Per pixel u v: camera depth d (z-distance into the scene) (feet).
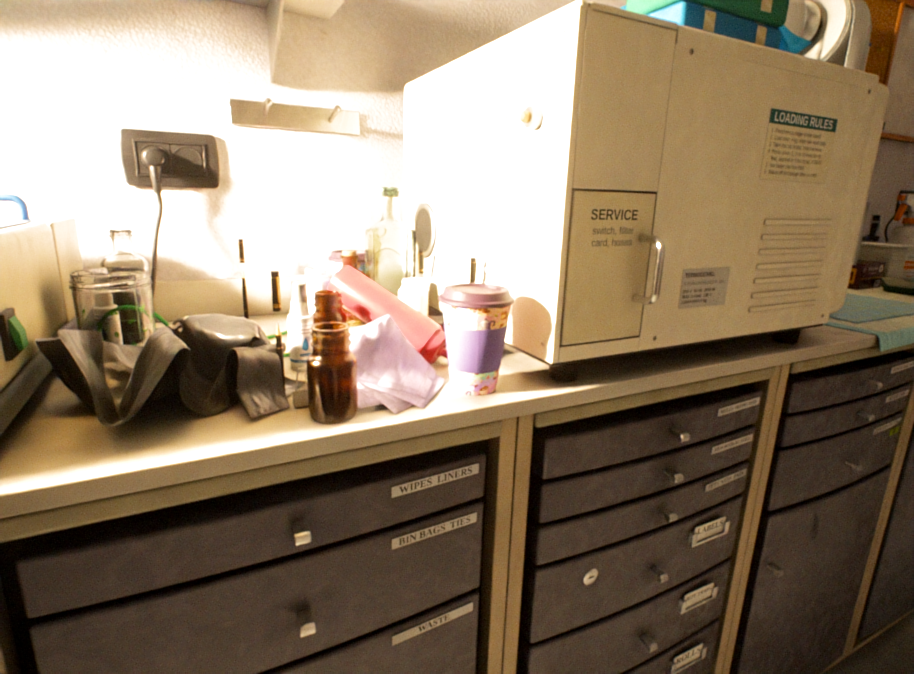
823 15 3.877
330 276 3.135
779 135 2.155
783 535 2.999
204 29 2.602
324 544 1.621
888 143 5.665
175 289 2.768
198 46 2.607
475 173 2.249
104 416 1.415
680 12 1.883
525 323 2.003
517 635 2.192
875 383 2.953
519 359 2.311
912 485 3.754
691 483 2.469
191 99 2.646
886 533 3.807
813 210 2.389
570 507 2.125
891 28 5.149
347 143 3.049
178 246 2.774
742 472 2.664
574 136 1.692
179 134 2.636
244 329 1.715
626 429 2.151
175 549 1.415
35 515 1.255
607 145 1.762
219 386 1.680
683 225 2.021
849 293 4.354
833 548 3.312
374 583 1.744
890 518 3.776
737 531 2.865
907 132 5.738
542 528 2.101
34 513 1.254
